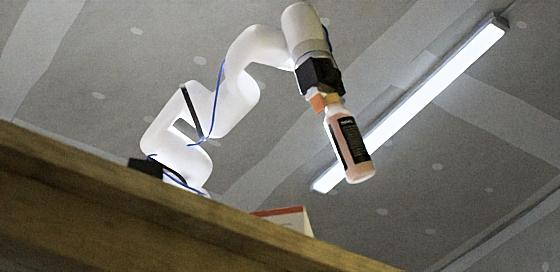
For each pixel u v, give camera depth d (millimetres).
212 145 3575
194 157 1803
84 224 970
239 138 3525
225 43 3130
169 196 1002
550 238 3502
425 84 3124
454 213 3775
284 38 1616
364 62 3128
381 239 3980
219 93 1756
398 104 3239
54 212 961
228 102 1739
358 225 3910
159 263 986
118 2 3033
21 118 3567
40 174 971
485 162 3486
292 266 1066
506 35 2948
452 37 2987
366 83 3209
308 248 1056
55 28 3158
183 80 3299
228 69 1666
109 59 3253
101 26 3128
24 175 975
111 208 1003
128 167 1077
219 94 1756
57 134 3621
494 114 3261
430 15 2922
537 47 2972
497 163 3484
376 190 3699
